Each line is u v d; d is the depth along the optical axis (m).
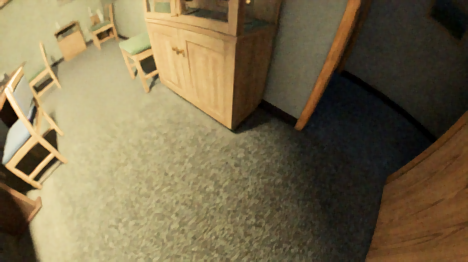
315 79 0.942
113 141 1.080
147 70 1.716
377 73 1.668
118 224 0.727
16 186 0.539
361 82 1.911
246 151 1.148
